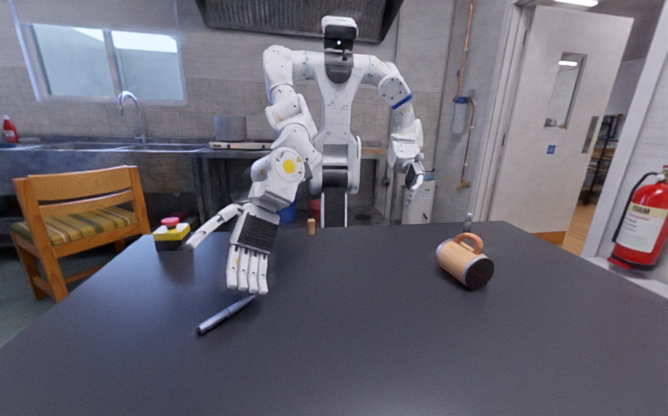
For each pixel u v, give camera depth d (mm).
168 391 356
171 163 2056
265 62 906
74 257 2234
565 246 2757
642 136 1300
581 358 429
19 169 1878
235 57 2475
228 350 422
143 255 699
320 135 1098
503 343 454
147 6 2261
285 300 543
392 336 461
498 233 921
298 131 596
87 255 2272
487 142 2316
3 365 385
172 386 363
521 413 344
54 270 1443
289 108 807
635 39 5278
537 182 2476
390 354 425
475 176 2455
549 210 2606
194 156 2067
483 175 2397
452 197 2840
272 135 2742
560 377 395
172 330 458
